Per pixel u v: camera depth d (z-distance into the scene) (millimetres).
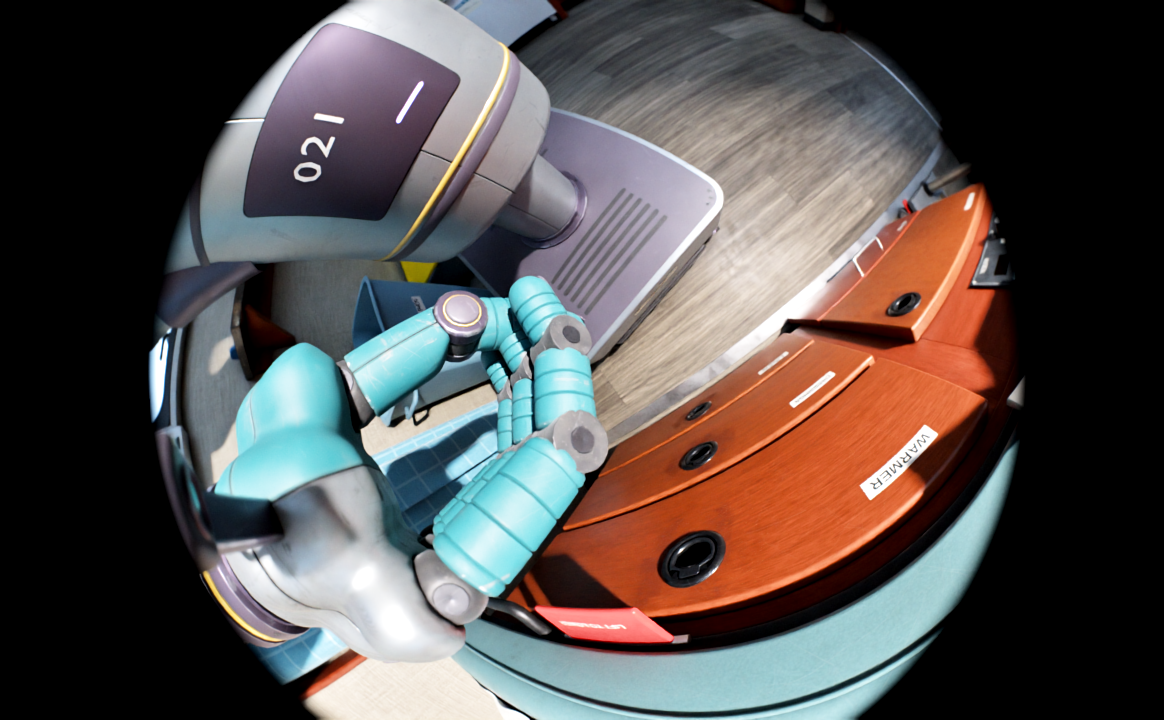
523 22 383
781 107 351
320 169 63
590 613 111
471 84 100
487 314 142
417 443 408
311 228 97
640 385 806
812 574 78
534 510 78
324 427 54
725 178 545
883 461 85
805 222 474
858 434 126
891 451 82
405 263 865
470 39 62
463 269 940
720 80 401
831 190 391
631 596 166
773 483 178
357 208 118
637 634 100
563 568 274
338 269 604
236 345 153
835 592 55
